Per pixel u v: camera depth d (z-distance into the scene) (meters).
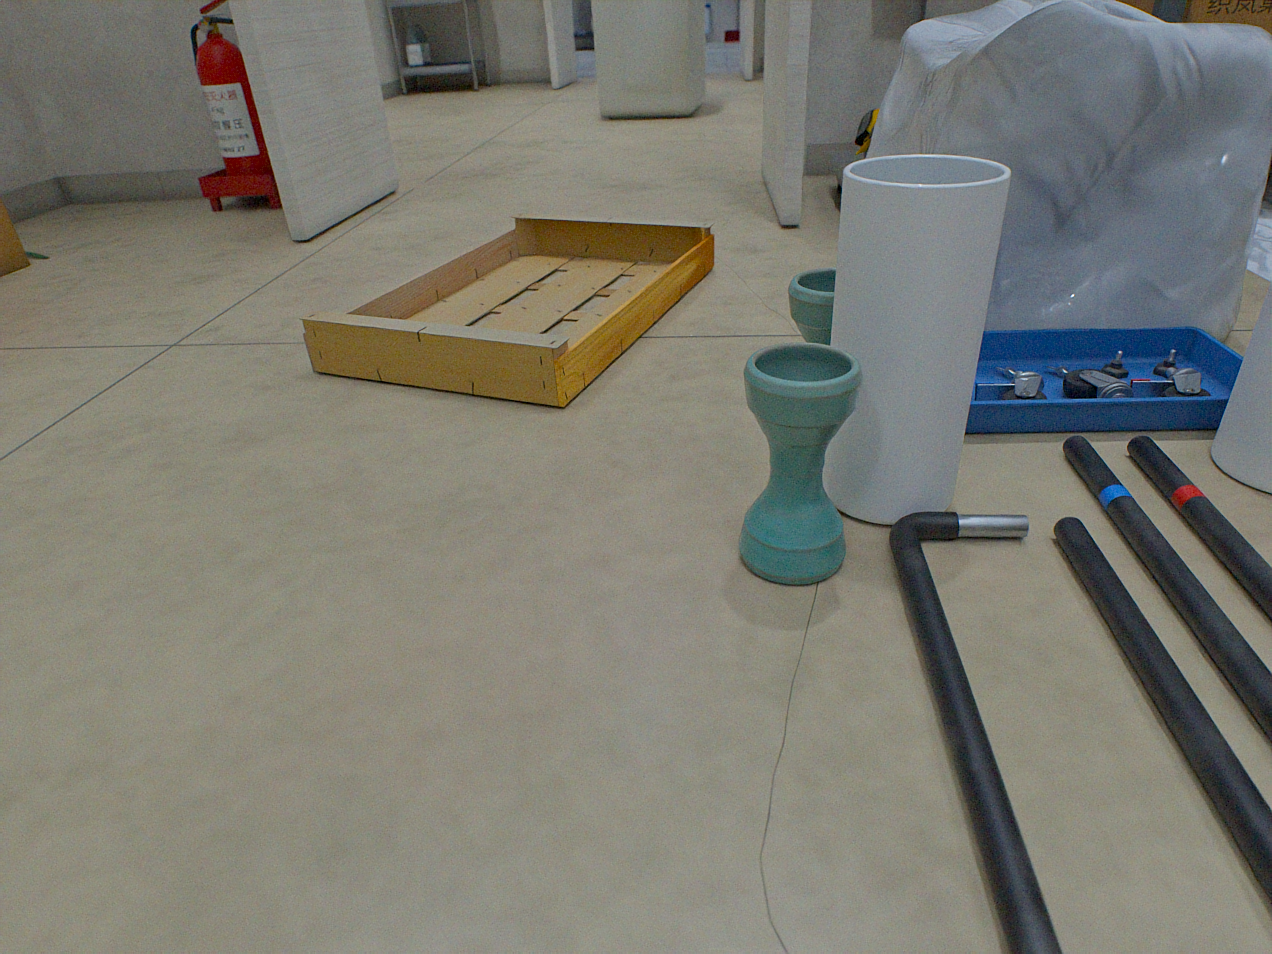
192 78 2.124
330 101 1.839
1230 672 0.548
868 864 0.457
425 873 0.466
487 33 4.836
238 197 2.272
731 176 2.156
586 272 1.442
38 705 0.597
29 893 0.465
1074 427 0.864
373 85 2.046
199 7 2.032
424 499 0.822
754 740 0.538
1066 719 0.538
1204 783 0.479
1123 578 0.660
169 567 0.741
